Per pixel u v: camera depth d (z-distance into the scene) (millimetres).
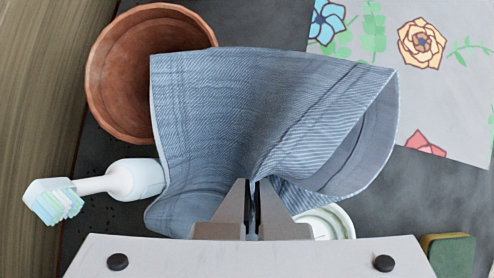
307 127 141
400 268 79
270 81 218
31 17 261
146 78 348
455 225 324
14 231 300
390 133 159
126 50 296
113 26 265
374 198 335
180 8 258
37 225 343
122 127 280
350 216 337
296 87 171
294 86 175
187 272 82
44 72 306
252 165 149
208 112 251
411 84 336
